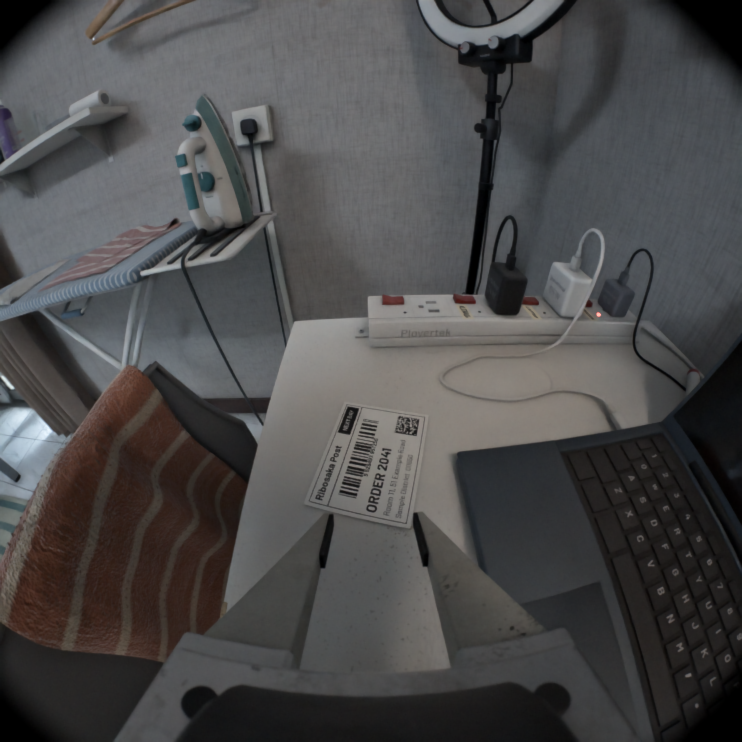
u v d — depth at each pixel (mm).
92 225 675
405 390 276
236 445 362
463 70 472
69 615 110
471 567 88
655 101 248
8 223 595
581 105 416
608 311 303
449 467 215
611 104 339
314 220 738
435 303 330
